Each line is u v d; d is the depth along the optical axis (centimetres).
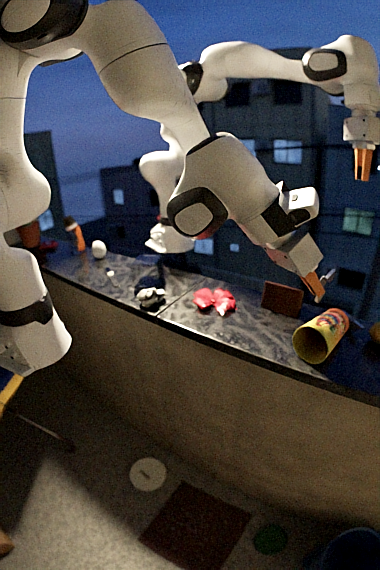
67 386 150.9
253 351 50.5
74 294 92.5
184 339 63.8
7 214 36.1
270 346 51.3
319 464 55.2
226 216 37.0
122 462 107.3
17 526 67.5
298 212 32.9
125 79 25.3
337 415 45.6
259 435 64.2
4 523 66.5
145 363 82.1
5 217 35.9
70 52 26.1
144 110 30.5
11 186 35.2
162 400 88.0
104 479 98.5
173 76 27.1
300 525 73.1
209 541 71.9
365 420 41.7
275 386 52.6
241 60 48.8
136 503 88.7
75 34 20.4
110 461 107.4
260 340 53.2
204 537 73.7
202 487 95.6
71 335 116.2
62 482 94.3
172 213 39.1
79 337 110.1
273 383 52.6
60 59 28.6
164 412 92.2
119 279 82.5
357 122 40.5
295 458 59.8
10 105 25.9
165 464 106.8
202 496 90.8
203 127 38.7
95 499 88.8
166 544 71.1
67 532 71.7
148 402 96.5
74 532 72.4
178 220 39.7
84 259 100.9
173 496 91.3
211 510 84.6
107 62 23.8
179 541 72.4
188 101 32.8
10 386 80.1
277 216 33.9
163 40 24.0
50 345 48.4
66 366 152.5
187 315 63.0
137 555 66.5
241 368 56.4
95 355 107.6
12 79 23.4
